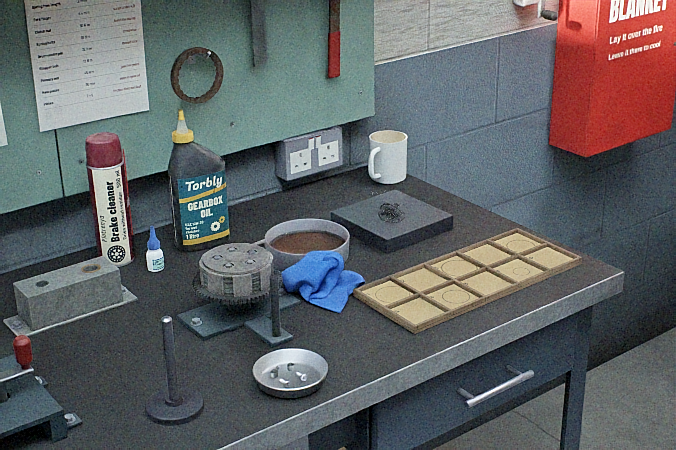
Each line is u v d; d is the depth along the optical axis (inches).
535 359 71.17
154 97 76.14
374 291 70.37
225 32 77.94
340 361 62.95
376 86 90.51
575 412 77.90
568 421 77.73
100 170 71.66
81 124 73.34
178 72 75.50
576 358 75.58
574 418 78.09
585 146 103.29
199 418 57.87
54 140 72.51
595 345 124.84
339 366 62.45
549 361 72.25
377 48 89.16
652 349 129.97
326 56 84.40
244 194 85.75
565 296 69.85
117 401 59.49
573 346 73.43
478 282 71.29
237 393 60.03
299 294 70.67
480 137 100.64
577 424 78.62
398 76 91.66
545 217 110.87
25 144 71.31
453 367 64.91
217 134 80.53
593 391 121.84
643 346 130.64
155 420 57.45
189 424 57.37
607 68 100.82
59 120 72.10
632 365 126.74
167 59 75.75
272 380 60.98
